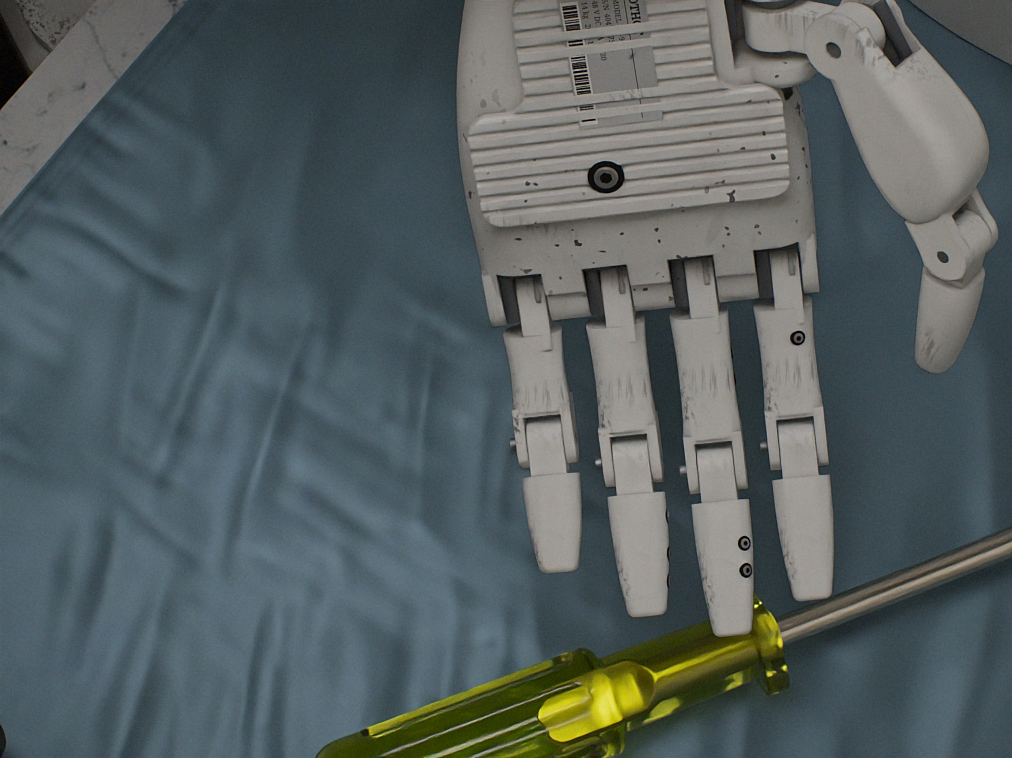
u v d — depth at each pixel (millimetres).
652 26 538
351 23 734
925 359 565
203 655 671
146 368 696
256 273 707
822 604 666
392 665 673
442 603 680
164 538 681
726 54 544
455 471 692
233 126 721
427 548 684
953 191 530
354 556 682
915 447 703
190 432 691
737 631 598
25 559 676
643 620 682
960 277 542
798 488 596
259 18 733
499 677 674
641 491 601
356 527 685
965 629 686
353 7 736
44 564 676
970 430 705
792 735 674
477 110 557
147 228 710
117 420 691
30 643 669
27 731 661
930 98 526
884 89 526
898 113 526
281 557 681
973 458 703
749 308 713
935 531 695
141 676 668
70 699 664
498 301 590
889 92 525
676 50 541
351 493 688
